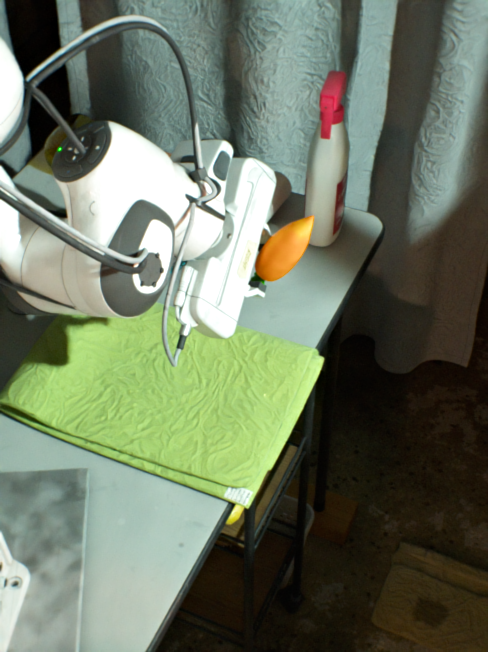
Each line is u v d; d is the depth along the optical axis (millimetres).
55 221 772
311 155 1489
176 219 1015
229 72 1858
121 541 1202
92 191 939
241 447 1279
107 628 1123
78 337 1386
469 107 1830
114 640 1113
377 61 1879
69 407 1332
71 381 1351
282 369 1356
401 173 1999
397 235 2074
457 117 1829
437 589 2019
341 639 1949
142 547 1196
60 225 775
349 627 1967
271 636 1953
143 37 1862
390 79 1914
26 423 1324
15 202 750
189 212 1021
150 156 973
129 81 1934
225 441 1286
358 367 2452
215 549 1795
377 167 2056
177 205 1010
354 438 2296
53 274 975
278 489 1532
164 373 1368
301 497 1715
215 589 1739
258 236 1153
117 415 1323
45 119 2418
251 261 1148
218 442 1287
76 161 945
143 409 1327
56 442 1307
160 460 1276
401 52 1875
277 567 1769
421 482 2210
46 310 1027
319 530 2095
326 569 2056
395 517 2145
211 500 1243
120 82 1960
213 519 1223
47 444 1305
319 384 2412
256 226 1148
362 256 1567
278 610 1992
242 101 1869
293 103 1853
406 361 2260
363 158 2022
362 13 1670
